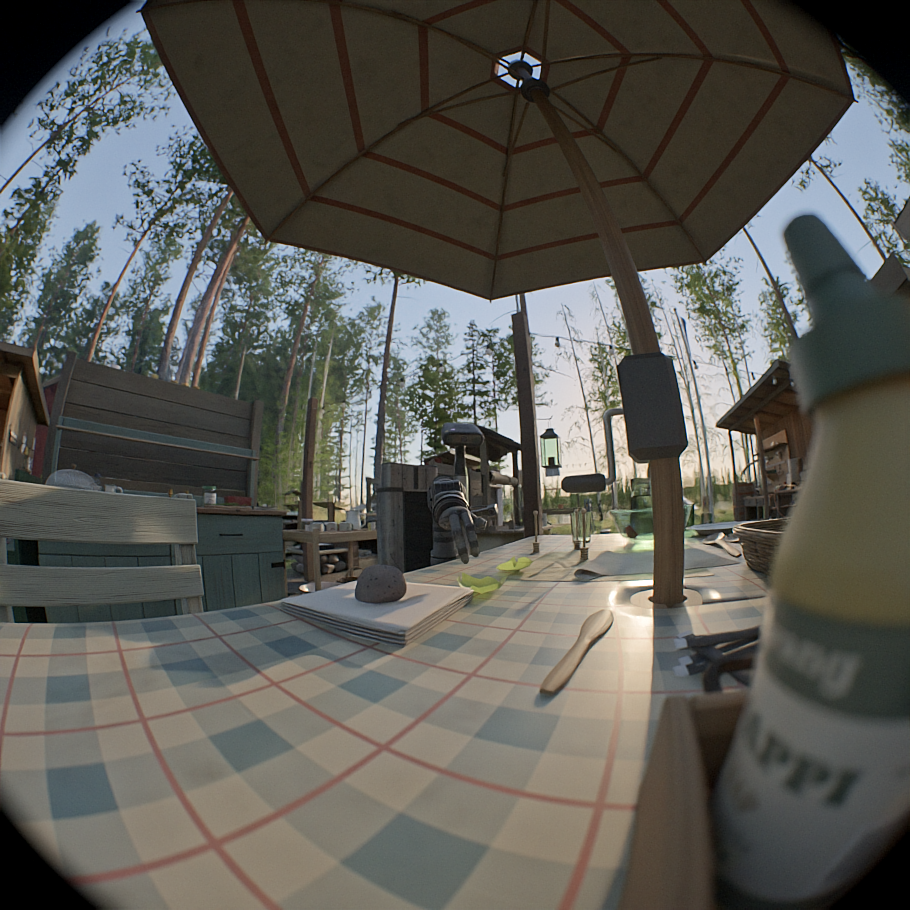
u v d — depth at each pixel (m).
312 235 1.116
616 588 0.389
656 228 1.084
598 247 1.266
